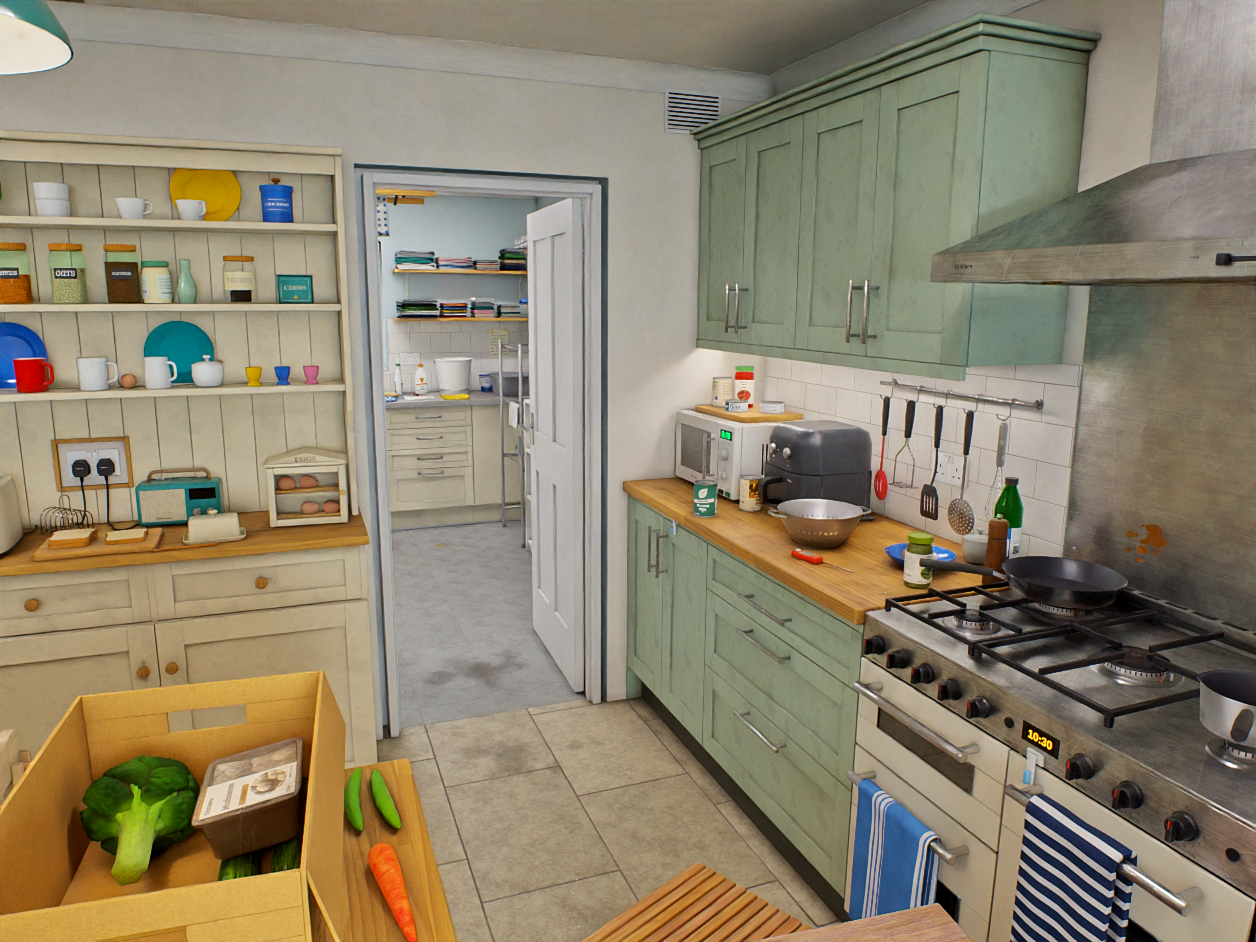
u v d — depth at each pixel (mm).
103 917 709
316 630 2587
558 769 2970
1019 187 1976
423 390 6274
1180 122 1541
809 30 2626
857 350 2376
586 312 3194
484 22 2573
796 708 2273
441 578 4993
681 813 2718
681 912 2238
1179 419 1837
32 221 2333
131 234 2573
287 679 1150
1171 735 1389
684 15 2500
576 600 3465
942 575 2196
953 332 2023
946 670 1708
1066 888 1360
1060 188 2020
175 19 2490
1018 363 2068
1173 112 1552
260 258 2714
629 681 3482
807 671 2197
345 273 2642
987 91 1898
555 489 3702
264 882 745
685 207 3213
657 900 2275
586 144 3037
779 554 2371
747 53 2882
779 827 2381
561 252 3400
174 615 2445
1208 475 1784
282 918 756
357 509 2819
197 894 729
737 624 2544
